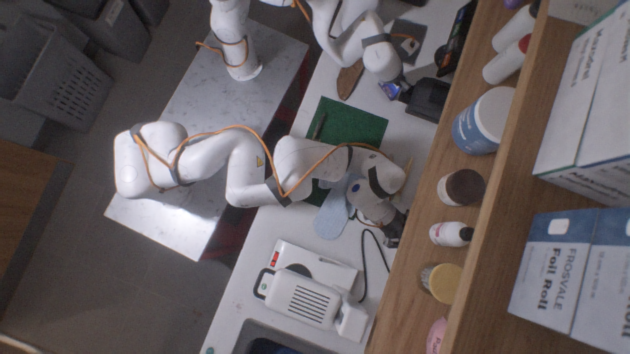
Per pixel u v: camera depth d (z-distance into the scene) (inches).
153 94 84.65
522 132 17.64
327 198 44.19
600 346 11.17
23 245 73.76
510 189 17.12
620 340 10.61
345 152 30.89
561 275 13.76
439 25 49.12
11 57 64.84
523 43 26.45
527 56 19.28
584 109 15.35
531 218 16.89
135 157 32.24
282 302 29.38
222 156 29.80
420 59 48.17
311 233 43.79
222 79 46.72
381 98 47.07
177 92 46.28
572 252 13.68
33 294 76.19
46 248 77.93
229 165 30.01
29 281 76.65
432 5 49.65
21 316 75.37
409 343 27.66
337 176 30.66
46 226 78.76
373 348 27.55
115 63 85.85
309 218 44.11
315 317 29.22
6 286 72.95
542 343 15.91
